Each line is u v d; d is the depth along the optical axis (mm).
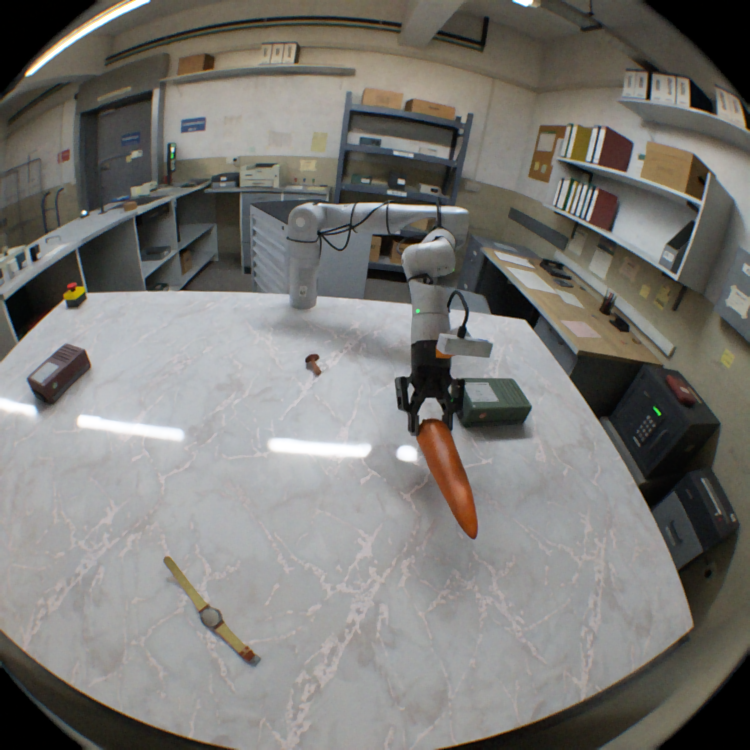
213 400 692
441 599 432
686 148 945
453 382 618
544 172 2485
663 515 1038
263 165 2798
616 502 593
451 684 326
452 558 489
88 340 790
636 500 597
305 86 2367
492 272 2633
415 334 593
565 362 1451
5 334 848
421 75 2328
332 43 2052
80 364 660
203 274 3130
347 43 2064
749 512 689
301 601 408
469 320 1152
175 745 419
